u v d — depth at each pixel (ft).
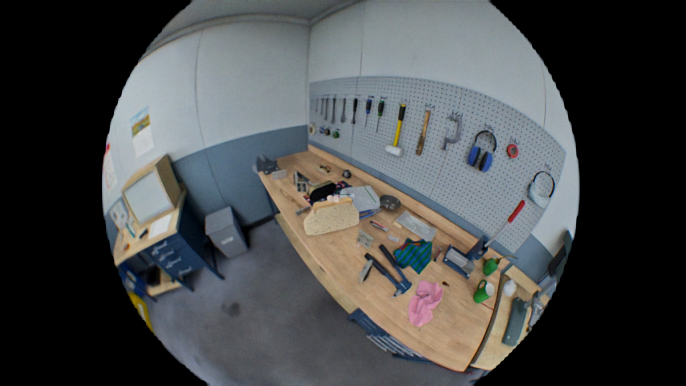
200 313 1.921
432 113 1.961
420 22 1.160
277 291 3.635
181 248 2.080
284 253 4.914
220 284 3.221
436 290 1.410
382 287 1.634
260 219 5.796
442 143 2.028
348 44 2.532
